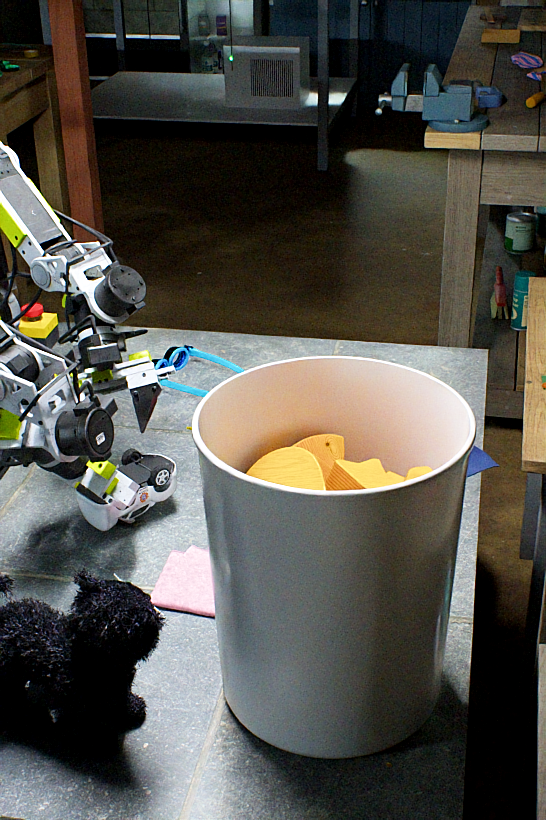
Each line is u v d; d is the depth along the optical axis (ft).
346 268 14.633
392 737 4.000
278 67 18.564
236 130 20.678
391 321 13.152
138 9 23.795
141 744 4.106
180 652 4.540
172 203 17.069
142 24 23.922
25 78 12.775
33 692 4.354
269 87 18.753
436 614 3.857
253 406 4.176
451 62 11.594
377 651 3.748
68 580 4.969
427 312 13.360
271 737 4.021
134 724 4.195
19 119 13.201
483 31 12.596
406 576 3.631
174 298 13.861
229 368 6.770
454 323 10.241
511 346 11.148
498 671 7.919
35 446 4.568
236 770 3.989
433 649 3.943
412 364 6.775
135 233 15.932
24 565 5.072
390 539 3.517
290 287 14.106
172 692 4.340
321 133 17.915
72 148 13.097
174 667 4.463
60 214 5.904
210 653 4.532
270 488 3.426
